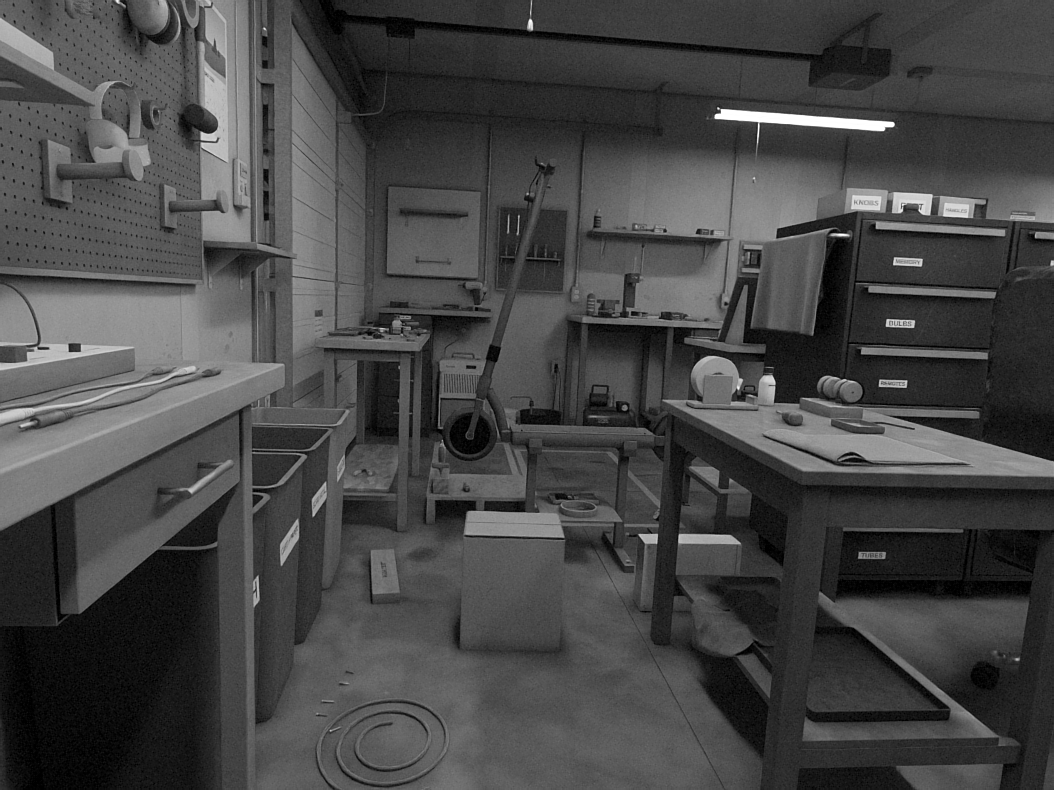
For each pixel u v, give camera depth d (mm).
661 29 4030
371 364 5206
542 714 1700
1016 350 1748
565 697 1777
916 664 2030
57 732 1184
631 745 1596
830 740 1310
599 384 5498
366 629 2089
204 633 1174
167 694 1184
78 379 728
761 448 1369
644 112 5223
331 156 3615
